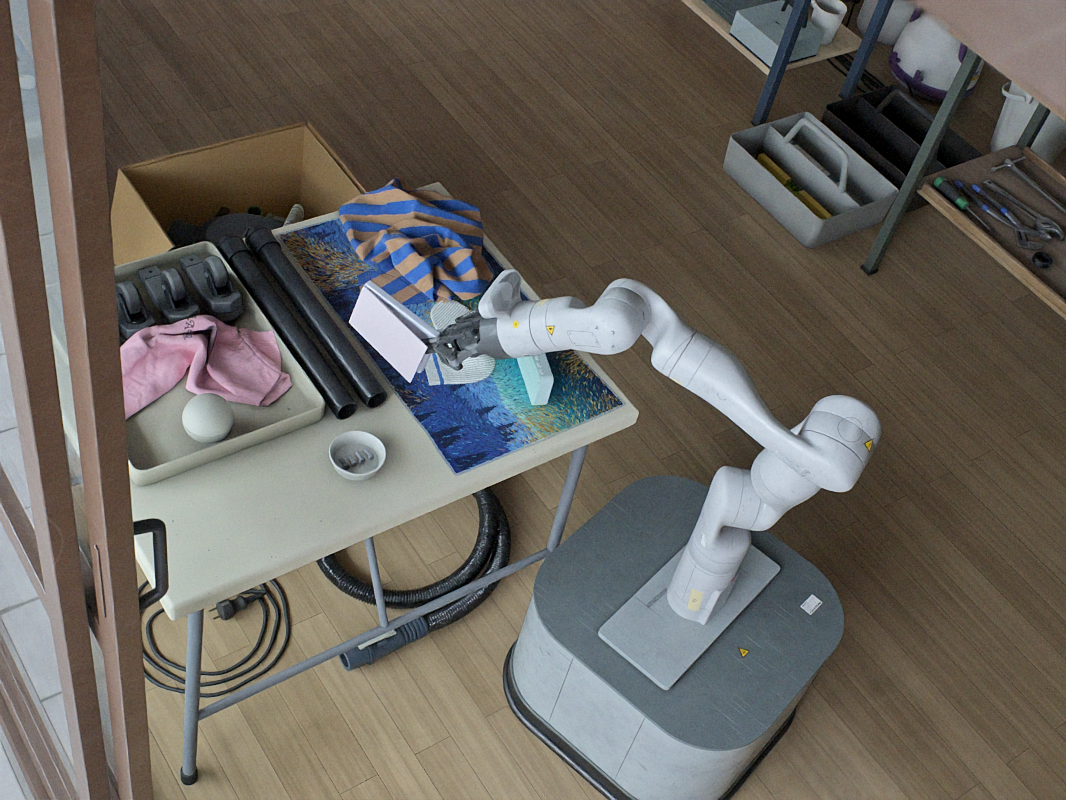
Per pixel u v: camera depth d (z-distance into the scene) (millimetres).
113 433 1133
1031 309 3464
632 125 3710
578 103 3736
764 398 3077
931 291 3444
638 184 3535
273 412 1990
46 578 1387
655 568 2322
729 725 2138
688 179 3587
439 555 2628
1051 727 2602
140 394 1956
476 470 1987
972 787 2482
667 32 4066
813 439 1632
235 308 2071
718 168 3644
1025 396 3234
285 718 2340
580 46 3932
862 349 3248
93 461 1162
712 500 2054
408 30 3835
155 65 3524
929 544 2864
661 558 2339
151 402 1964
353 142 3449
